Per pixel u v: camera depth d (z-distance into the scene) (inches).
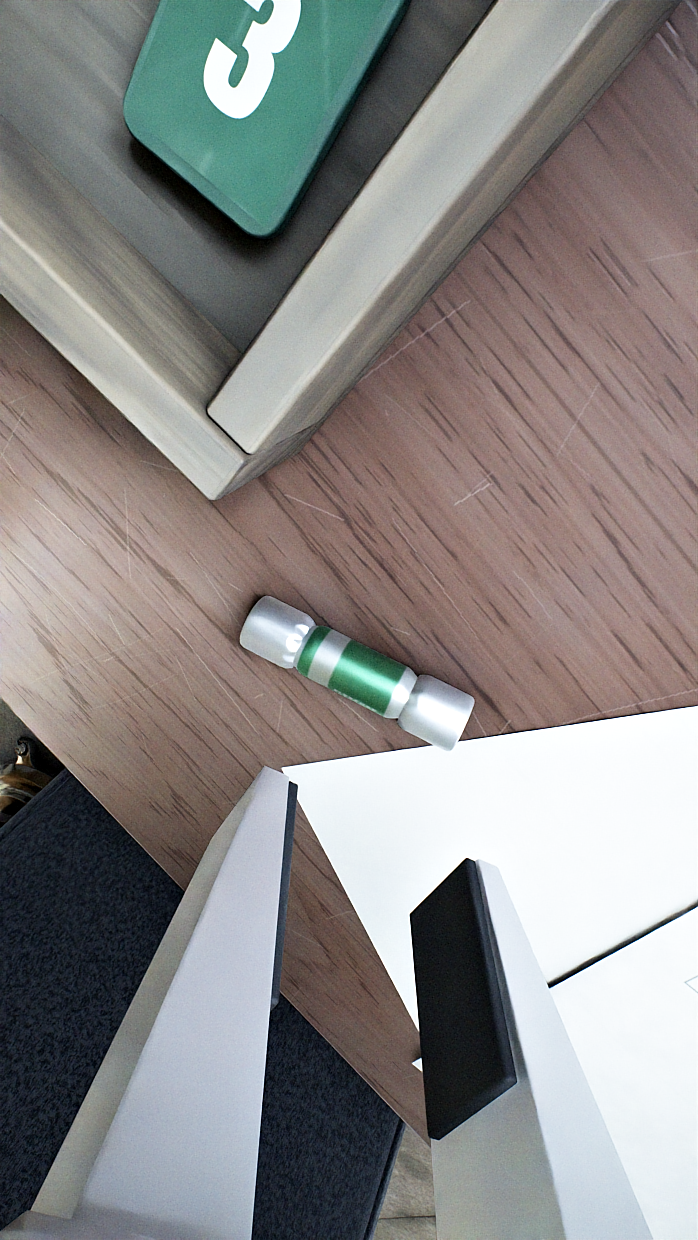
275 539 6.01
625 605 5.17
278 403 4.01
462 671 5.90
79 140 4.89
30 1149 17.24
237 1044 2.57
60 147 4.96
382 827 6.97
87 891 21.56
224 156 4.23
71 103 4.80
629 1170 7.73
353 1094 22.08
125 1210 2.00
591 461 4.83
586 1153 3.01
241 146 4.17
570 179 4.19
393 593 5.82
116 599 6.97
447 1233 3.16
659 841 5.89
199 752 7.48
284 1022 22.25
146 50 4.15
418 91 4.06
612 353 4.50
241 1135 2.33
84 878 21.78
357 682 5.72
